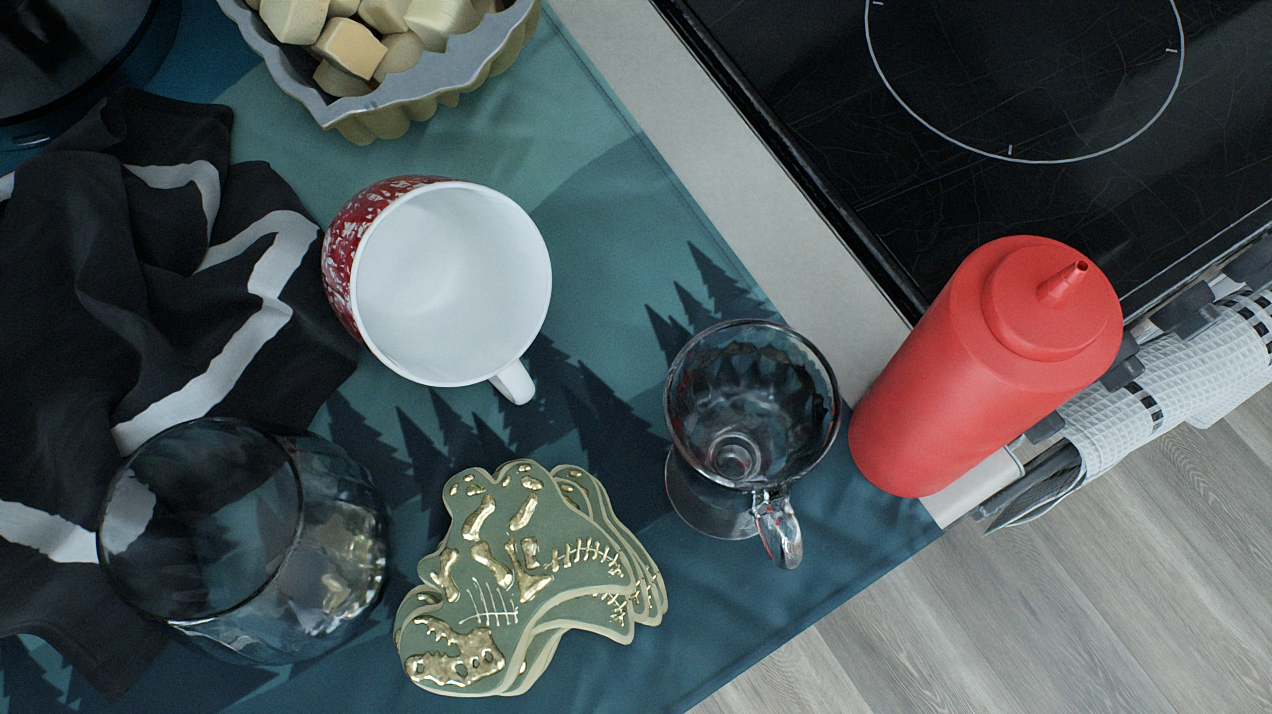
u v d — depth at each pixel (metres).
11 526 0.445
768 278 0.482
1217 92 0.530
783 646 1.287
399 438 0.457
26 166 0.445
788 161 0.539
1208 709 1.248
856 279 0.480
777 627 0.423
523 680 0.404
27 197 0.445
